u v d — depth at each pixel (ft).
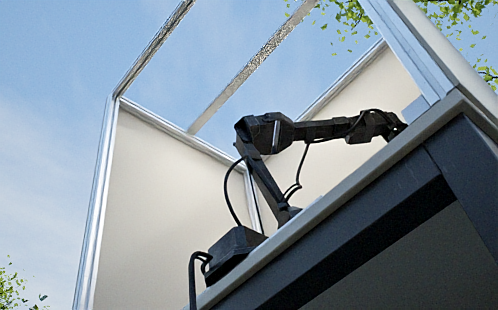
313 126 3.525
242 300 1.988
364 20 39.485
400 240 1.989
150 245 4.202
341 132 3.609
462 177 1.441
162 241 4.337
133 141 5.001
